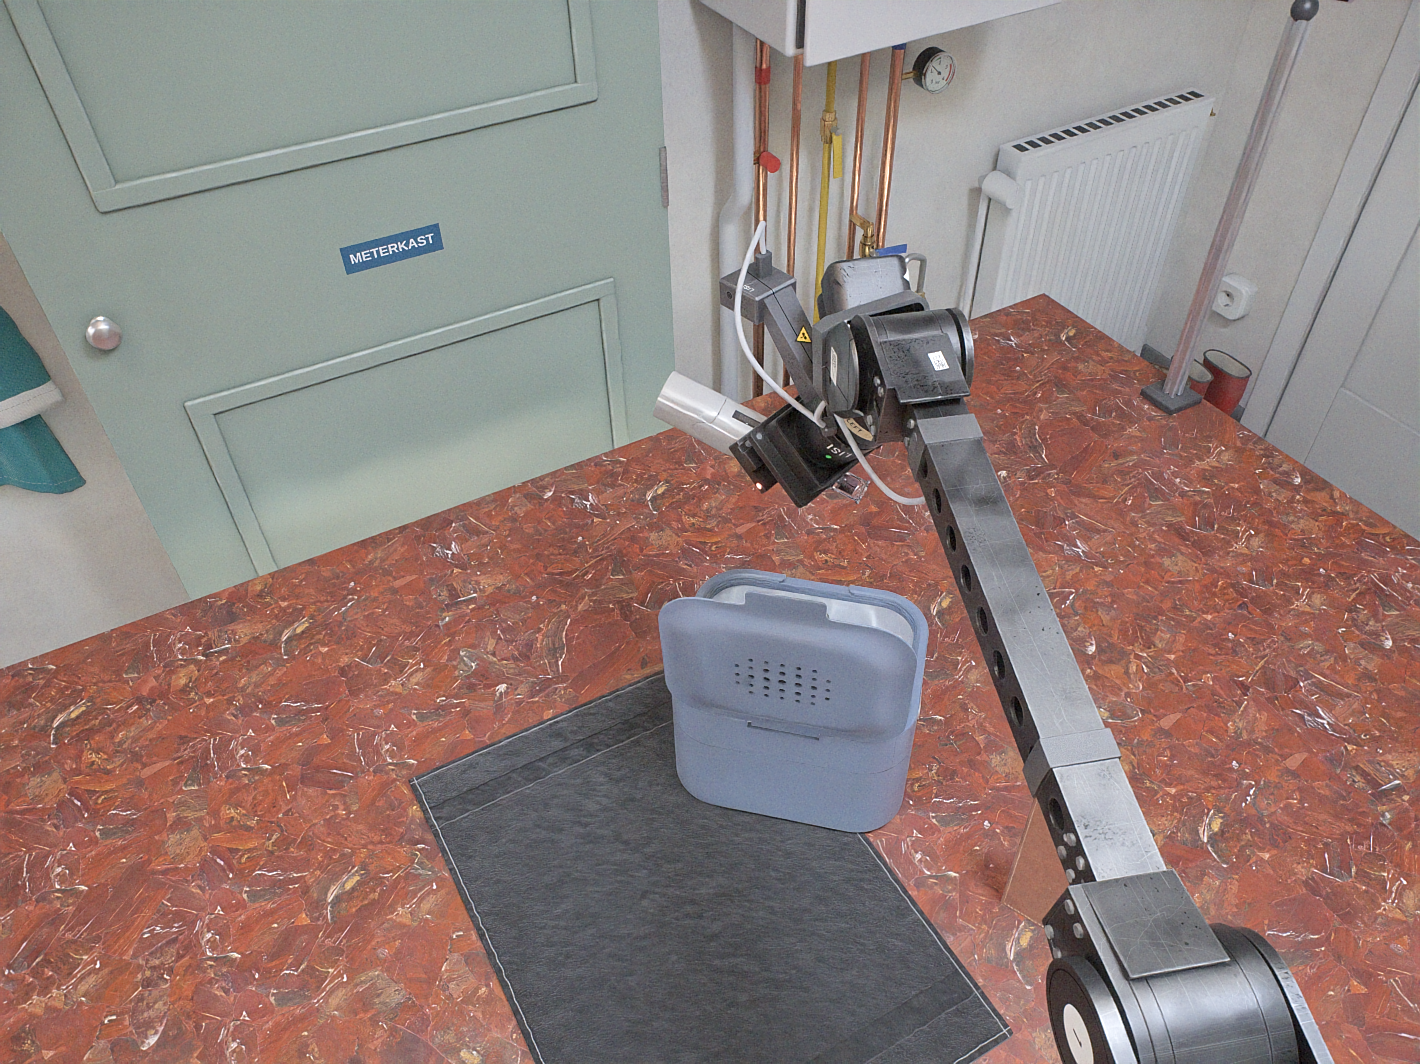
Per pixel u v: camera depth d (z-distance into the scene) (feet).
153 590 6.072
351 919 3.448
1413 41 6.726
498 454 5.258
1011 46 6.741
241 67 3.735
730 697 3.196
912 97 6.599
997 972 3.297
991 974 3.292
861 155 6.318
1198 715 3.954
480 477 5.288
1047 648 1.830
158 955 3.381
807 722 3.200
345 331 4.489
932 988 3.251
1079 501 4.769
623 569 4.517
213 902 3.500
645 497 4.831
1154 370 5.440
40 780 3.838
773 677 3.068
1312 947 3.345
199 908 3.486
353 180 4.140
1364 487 8.103
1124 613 4.304
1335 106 7.305
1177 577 4.438
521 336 4.919
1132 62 7.329
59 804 3.768
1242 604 4.330
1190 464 4.931
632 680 4.102
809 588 3.727
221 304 4.178
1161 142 7.465
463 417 5.029
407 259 4.433
